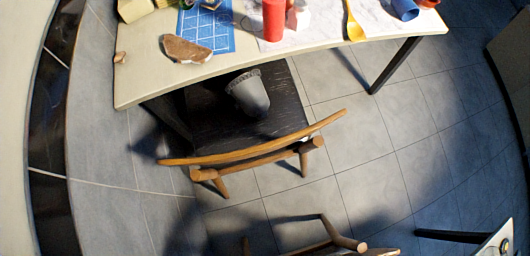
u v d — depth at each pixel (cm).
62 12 34.6
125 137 65.4
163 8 69.9
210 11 68.4
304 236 121.7
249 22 67.4
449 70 149.7
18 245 15.3
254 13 68.1
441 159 132.0
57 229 25.7
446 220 121.5
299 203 126.2
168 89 63.3
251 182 128.9
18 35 20.6
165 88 62.3
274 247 120.1
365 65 147.5
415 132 136.4
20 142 22.0
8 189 16.9
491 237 50.7
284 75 94.3
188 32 66.3
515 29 102.6
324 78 144.4
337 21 67.7
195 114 90.1
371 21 68.3
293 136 52.4
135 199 60.8
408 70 147.8
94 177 43.6
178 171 109.8
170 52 63.2
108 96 58.8
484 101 144.2
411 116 139.1
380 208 125.1
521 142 131.9
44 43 29.0
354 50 150.3
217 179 93.1
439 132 136.6
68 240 27.6
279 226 123.1
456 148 133.8
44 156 27.7
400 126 137.3
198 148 87.3
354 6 69.8
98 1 53.6
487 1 186.9
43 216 23.3
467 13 172.1
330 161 131.9
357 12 69.1
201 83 93.2
